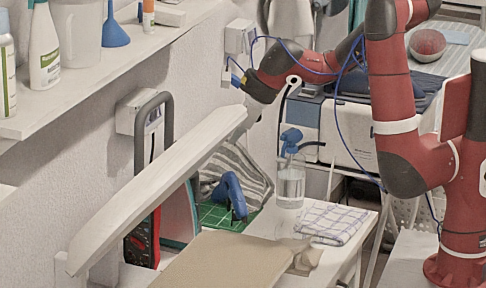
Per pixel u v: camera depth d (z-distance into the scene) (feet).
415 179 9.091
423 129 10.488
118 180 9.901
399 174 9.076
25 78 7.864
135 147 7.748
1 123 7.133
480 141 9.226
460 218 9.484
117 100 9.618
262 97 10.095
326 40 14.797
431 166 9.162
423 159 9.110
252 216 10.319
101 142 9.482
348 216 10.235
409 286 9.633
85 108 9.122
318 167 10.765
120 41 8.506
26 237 8.605
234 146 10.449
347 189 16.698
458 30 14.450
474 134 9.220
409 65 13.196
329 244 9.868
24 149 8.361
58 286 8.430
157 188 7.417
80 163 9.205
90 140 9.296
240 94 12.265
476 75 9.040
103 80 7.908
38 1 7.451
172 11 8.948
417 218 15.036
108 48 8.466
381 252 15.176
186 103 10.973
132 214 7.191
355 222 10.140
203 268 8.690
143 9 8.709
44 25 7.513
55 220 8.981
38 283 8.896
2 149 7.486
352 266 10.345
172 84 10.596
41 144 8.577
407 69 8.957
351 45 9.805
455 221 9.513
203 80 11.260
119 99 9.649
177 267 8.694
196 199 9.867
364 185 16.507
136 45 8.540
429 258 9.994
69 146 8.987
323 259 9.653
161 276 8.566
